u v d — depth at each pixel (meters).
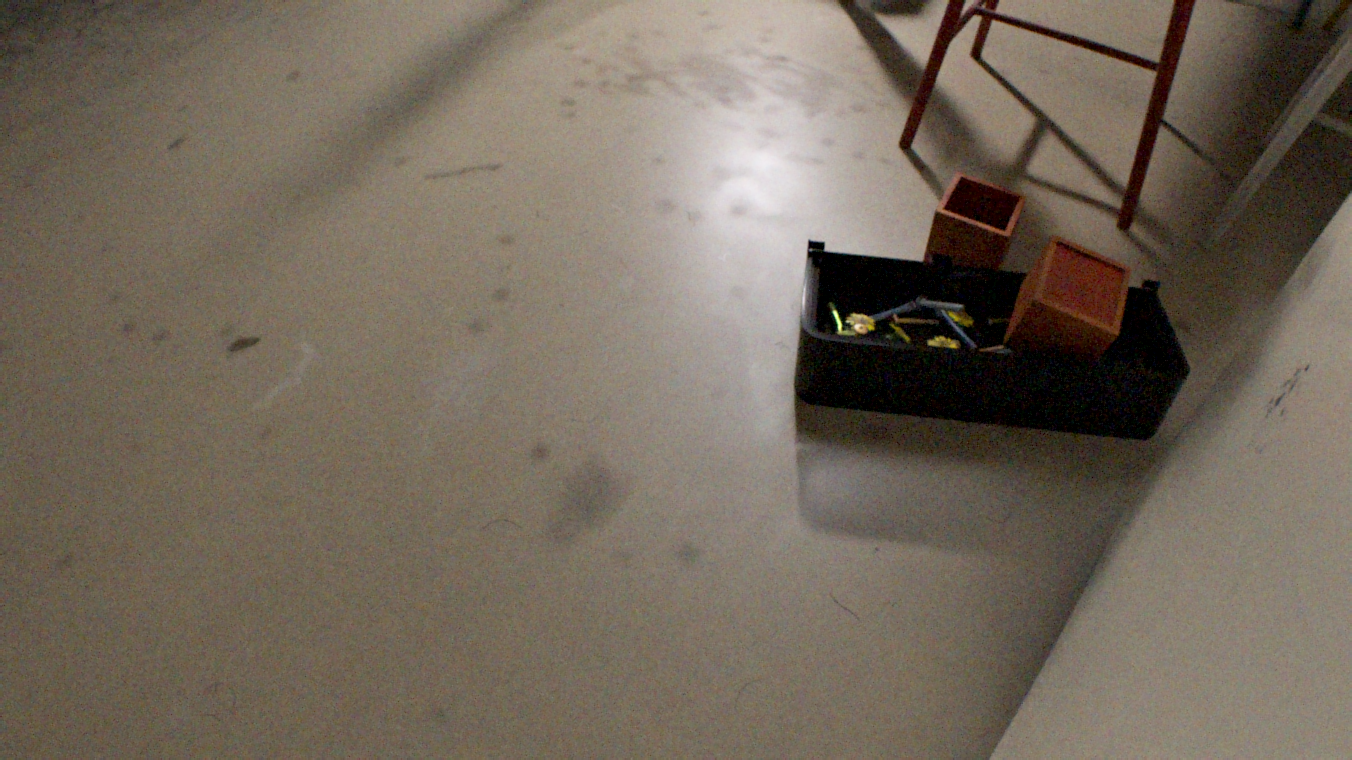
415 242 1.101
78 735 0.647
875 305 0.962
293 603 0.745
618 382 0.924
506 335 0.977
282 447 0.872
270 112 1.383
